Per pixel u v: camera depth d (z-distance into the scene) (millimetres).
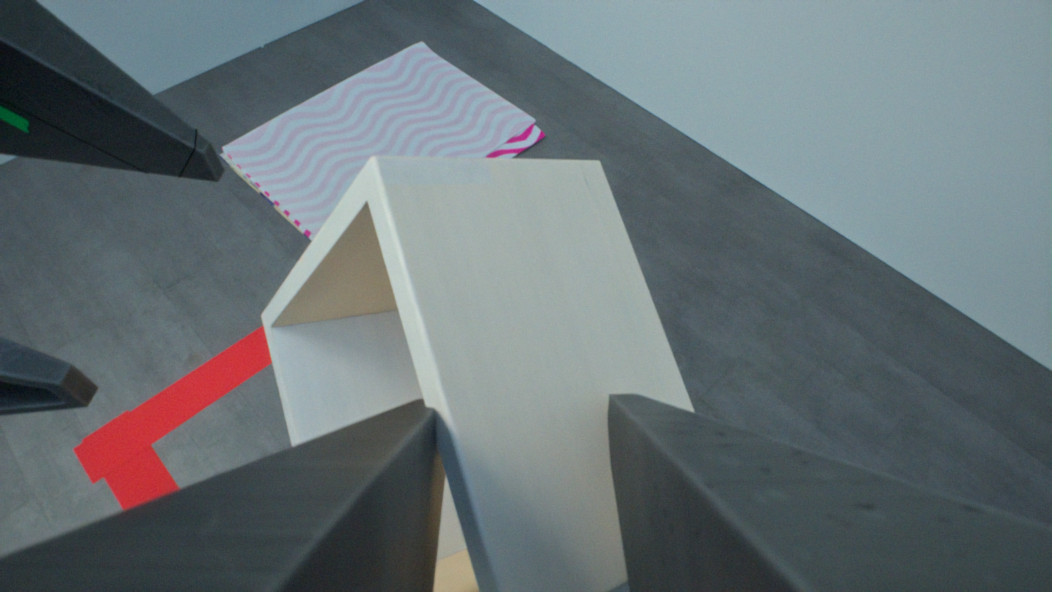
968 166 453
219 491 60
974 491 437
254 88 663
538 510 108
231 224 557
